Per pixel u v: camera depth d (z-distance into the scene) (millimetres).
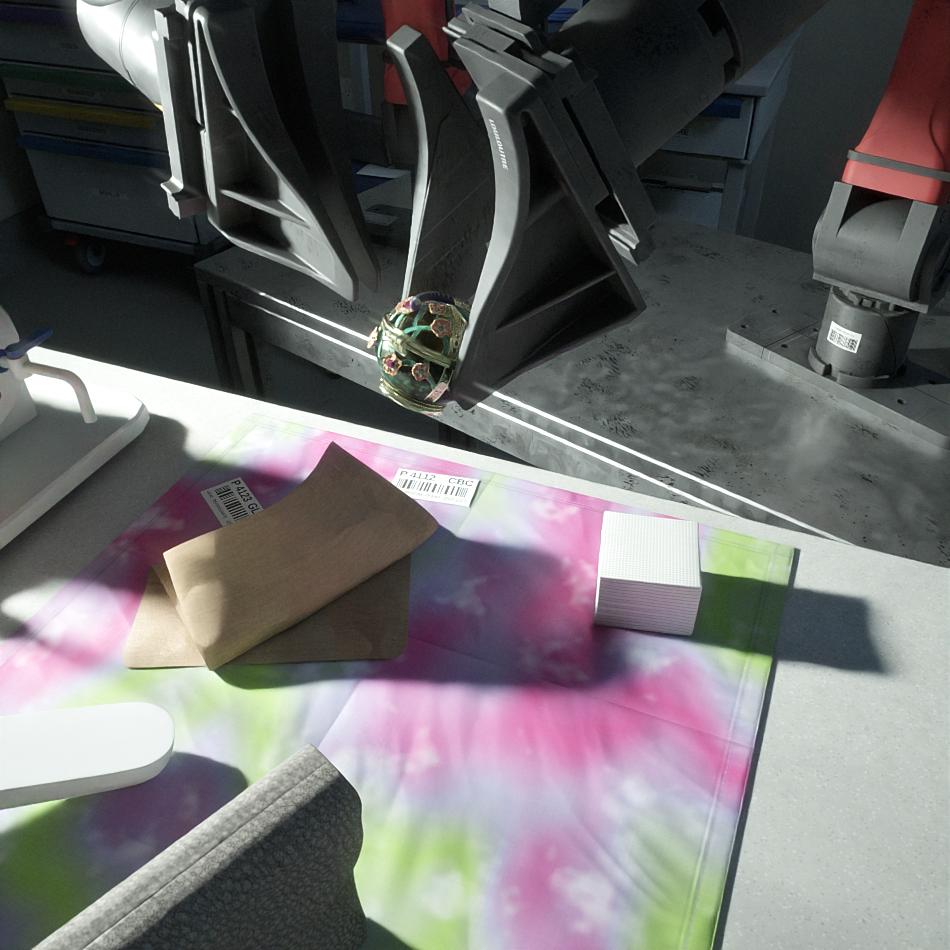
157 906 238
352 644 438
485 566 484
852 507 561
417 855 356
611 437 623
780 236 2313
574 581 474
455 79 746
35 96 2421
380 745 396
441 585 473
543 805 372
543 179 295
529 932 332
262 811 259
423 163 354
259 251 405
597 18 310
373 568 458
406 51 323
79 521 519
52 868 354
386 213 917
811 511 559
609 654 435
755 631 445
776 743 395
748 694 415
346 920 308
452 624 451
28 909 341
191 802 375
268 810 260
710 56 312
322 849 266
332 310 775
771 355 693
